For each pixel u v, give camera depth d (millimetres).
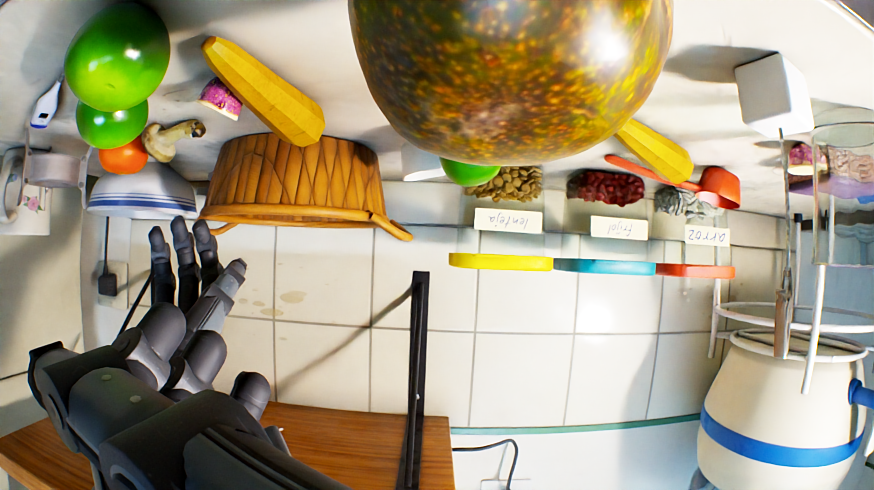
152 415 51
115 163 282
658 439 595
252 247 587
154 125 272
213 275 314
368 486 378
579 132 71
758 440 343
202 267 316
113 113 166
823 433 282
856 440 264
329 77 221
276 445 180
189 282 309
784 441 313
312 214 325
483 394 589
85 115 158
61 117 222
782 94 124
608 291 586
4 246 356
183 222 307
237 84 180
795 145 218
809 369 299
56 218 472
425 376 588
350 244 586
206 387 123
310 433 493
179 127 273
